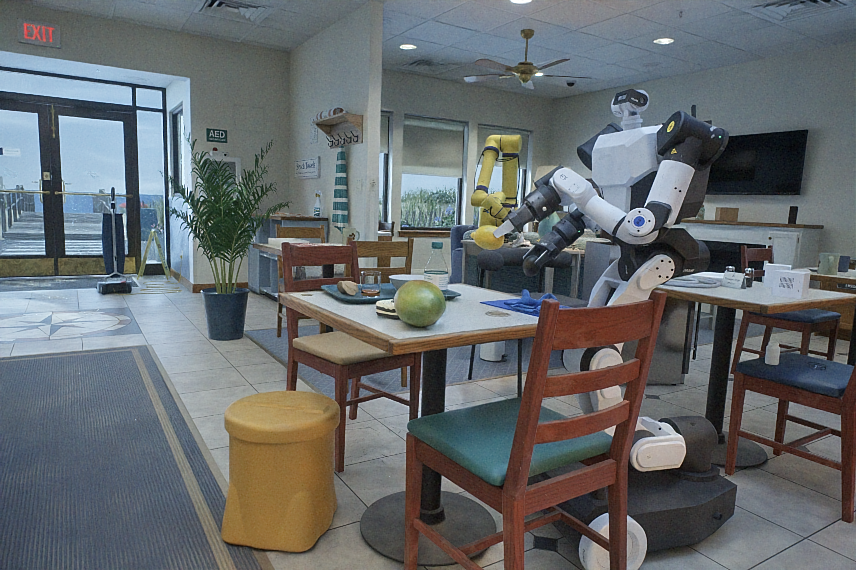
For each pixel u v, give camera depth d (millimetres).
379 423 2774
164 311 5278
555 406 3113
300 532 1709
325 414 1771
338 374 2178
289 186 6755
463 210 8196
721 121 6516
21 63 6347
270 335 4499
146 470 2208
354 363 2228
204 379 3344
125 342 4114
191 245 6365
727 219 6282
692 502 1780
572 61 6488
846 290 5064
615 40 5643
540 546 1807
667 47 5808
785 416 2529
